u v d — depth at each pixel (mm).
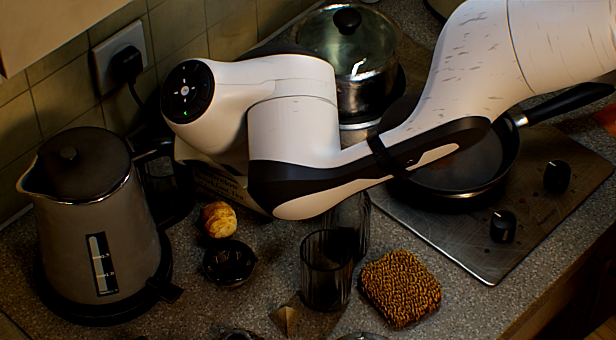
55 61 1533
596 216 1645
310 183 1192
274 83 1224
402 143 1162
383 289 1540
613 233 1668
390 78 1731
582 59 1101
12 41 1017
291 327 1523
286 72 1227
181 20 1684
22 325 1530
